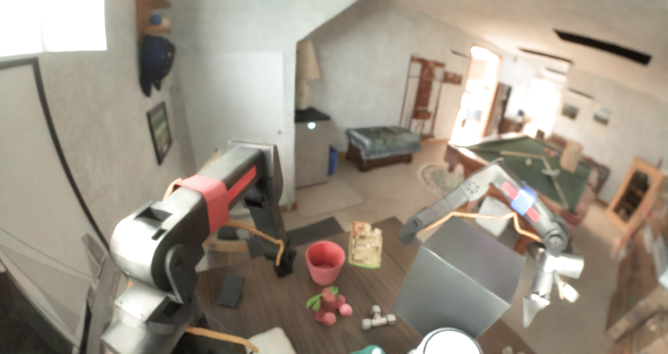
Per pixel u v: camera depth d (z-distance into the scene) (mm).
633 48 913
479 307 351
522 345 429
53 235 213
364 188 2743
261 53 1461
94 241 337
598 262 1611
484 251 417
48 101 224
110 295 338
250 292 578
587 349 870
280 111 1751
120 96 560
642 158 1958
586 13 946
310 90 2733
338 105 3019
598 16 873
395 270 691
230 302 532
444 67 3491
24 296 118
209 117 1505
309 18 1476
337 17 2396
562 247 372
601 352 799
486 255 407
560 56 2614
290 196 2202
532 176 1697
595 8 805
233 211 1454
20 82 141
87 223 325
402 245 790
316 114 2404
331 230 1055
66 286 213
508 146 2403
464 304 377
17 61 123
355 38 2635
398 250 768
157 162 930
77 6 314
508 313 1305
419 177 3081
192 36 1180
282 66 1579
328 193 2583
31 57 152
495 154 2074
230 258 1536
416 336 495
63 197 258
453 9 2306
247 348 432
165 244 156
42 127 206
